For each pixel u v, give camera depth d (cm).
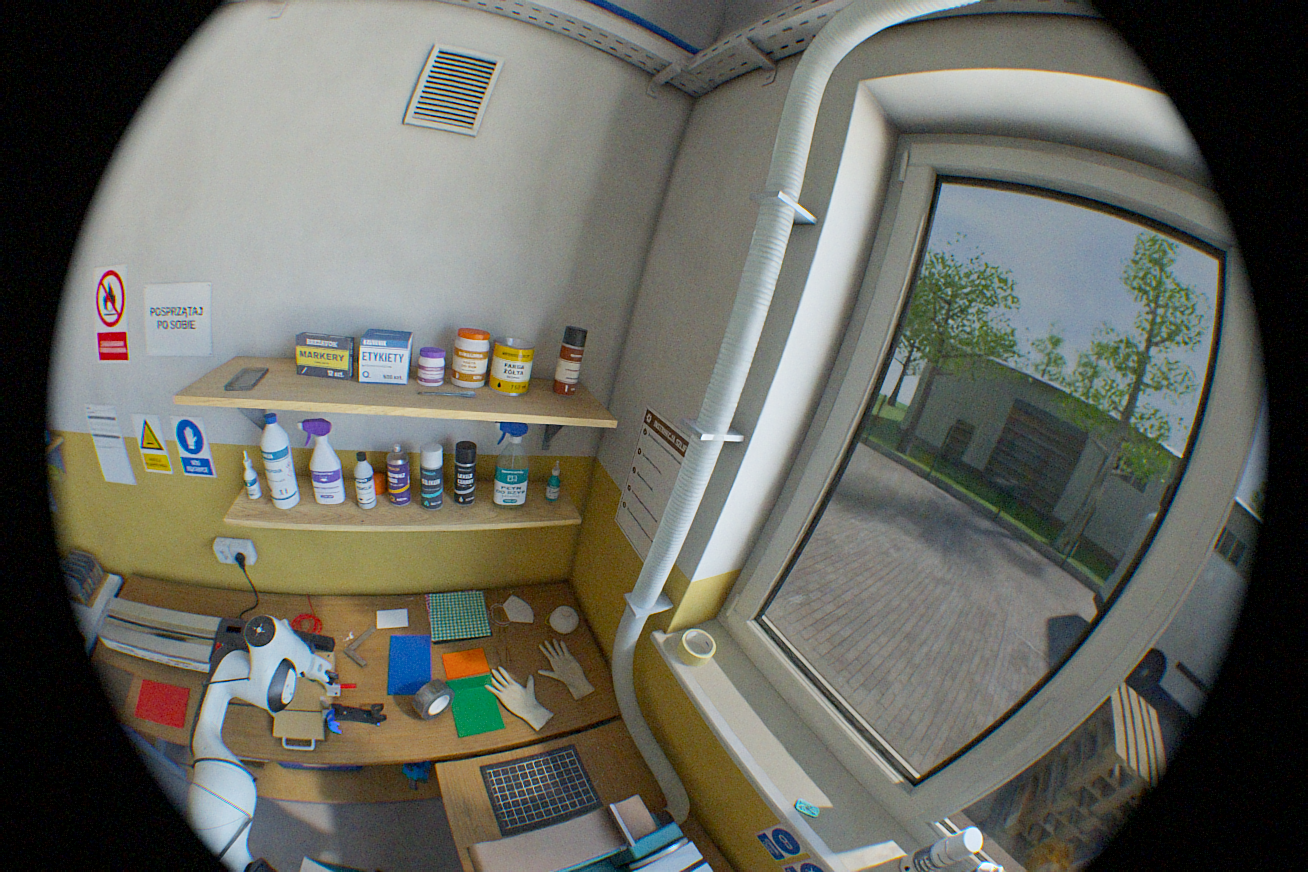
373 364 66.7
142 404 35.7
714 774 67.6
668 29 70.4
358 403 58.1
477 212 77.6
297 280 59.3
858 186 54.3
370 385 67.2
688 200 89.2
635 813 53.7
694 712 76.9
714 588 90.1
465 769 64.7
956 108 35.7
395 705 72.8
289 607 79.8
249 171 37.8
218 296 46.0
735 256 73.8
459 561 120.8
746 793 58.0
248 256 48.0
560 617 124.4
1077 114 16.6
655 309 101.2
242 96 24.6
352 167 54.8
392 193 63.9
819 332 65.9
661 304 98.6
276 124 36.2
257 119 31.7
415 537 107.5
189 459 51.7
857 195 55.1
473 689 89.3
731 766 63.5
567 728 88.2
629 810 54.2
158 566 45.5
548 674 103.6
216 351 50.6
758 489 78.4
